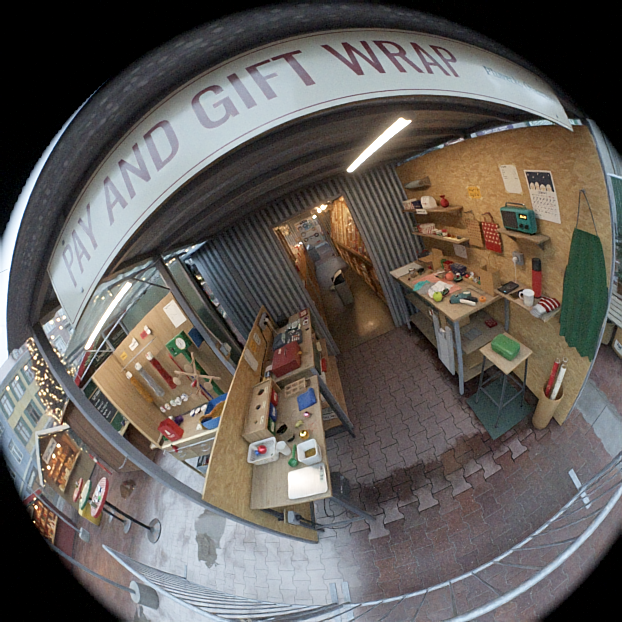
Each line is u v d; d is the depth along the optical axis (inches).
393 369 102.50
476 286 62.89
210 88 4.51
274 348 82.61
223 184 32.62
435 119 26.70
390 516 52.29
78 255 7.42
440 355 77.09
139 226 8.36
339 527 55.19
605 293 16.18
